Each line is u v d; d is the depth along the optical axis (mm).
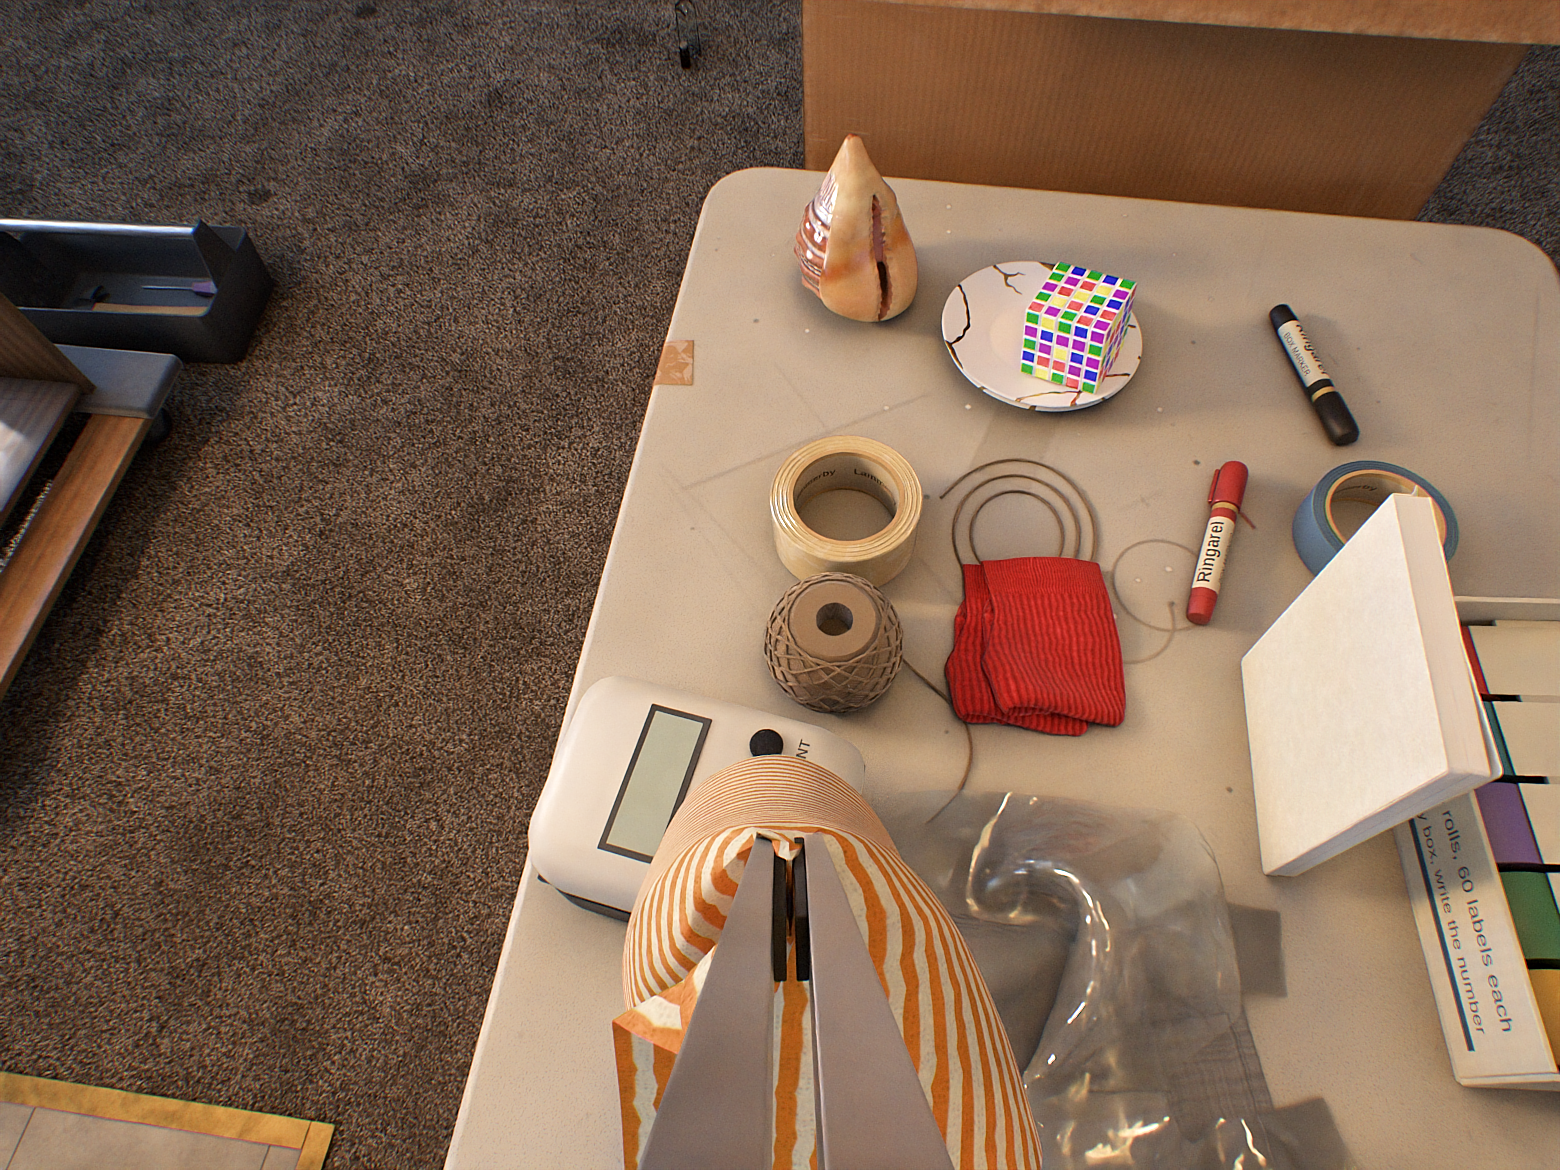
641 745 555
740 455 786
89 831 1410
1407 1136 559
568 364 1799
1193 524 750
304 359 1820
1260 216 904
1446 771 444
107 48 2261
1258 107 894
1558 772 592
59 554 1488
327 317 1868
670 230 1956
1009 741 672
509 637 1539
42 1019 1289
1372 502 753
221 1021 1289
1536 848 572
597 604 727
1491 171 2005
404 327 1845
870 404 808
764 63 2200
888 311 823
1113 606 719
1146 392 810
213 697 1505
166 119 2138
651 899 252
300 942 1334
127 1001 1300
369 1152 1216
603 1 2316
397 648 1534
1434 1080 572
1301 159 933
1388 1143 557
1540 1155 554
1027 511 758
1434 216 1941
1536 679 620
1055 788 656
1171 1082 571
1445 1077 572
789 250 892
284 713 1489
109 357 1634
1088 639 690
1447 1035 579
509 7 2310
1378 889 622
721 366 829
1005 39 871
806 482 738
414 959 1317
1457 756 445
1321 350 829
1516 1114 563
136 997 1299
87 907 1360
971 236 897
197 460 1709
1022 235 897
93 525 1525
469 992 1301
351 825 1407
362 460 1705
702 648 707
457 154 2076
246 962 1317
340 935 1334
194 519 1651
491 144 2085
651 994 267
